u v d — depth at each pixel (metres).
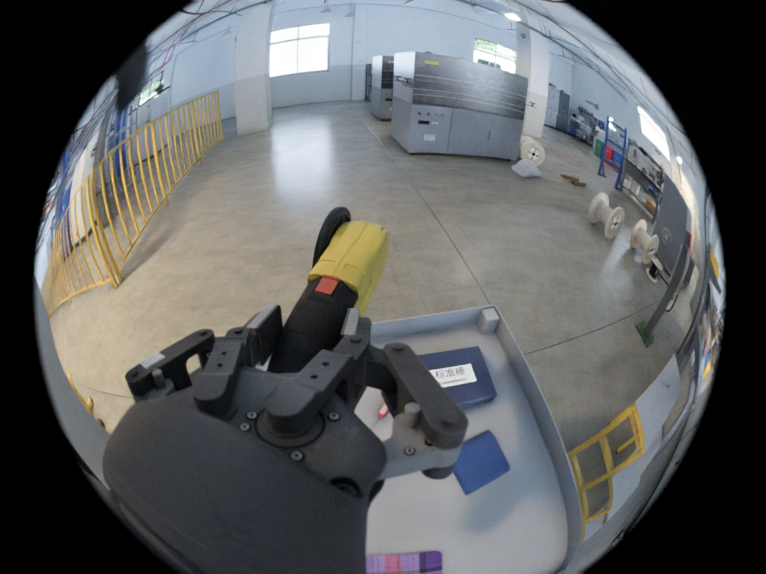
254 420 0.078
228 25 3.621
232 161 3.293
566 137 6.966
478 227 2.163
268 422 0.077
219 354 0.101
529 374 0.386
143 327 1.351
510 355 0.438
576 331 1.451
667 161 3.090
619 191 3.746
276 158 3.227
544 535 0.217
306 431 0.076
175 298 1.538
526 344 1.394
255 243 1.936
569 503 0.238
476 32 5.478
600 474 0.801
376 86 4.546
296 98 6.630
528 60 3.981
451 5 4.452
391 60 3.875
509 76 2.565
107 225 2.368
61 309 1.244
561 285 1.733
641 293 1.725
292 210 2.258
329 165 2.980
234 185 2.686
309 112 5.639
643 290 1.756
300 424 0.075
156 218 2.304
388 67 3.978
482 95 2.781
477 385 0.391
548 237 2.153
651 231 2.800
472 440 0.346
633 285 1.793
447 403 0.090
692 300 1.574
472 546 0.234
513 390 0.406
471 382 0.395
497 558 0.208
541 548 0.195
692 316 1.497
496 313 0.470
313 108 6.078
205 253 1.858
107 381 1.016
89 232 2.269
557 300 1.630
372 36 5.554
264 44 3.154
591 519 0.458
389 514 0.279
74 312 1.306
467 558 0.219
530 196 2.717
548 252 1.996
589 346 1.370
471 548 0.232
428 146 3.226
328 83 6.508
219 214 2.253
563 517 0.232
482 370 0.409
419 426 0.090
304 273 1.724
